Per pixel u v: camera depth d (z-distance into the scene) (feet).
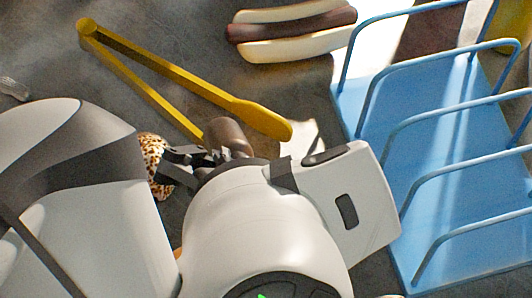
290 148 3.615
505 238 3.475
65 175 1.550
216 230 1.729
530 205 3.537
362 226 2.027
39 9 3.768
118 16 3.785
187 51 3.747
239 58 3.754
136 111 3.624
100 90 3.647
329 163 1.990
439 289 3.413
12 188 1.466
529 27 3.694
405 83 3.701
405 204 3.227
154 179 2.344
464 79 3.731
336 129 3.663
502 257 3.444
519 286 3.468
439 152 3.592
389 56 3.814
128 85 3.627
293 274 1.551
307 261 1.583
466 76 3.737
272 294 1.534
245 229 1.672
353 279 3.427
